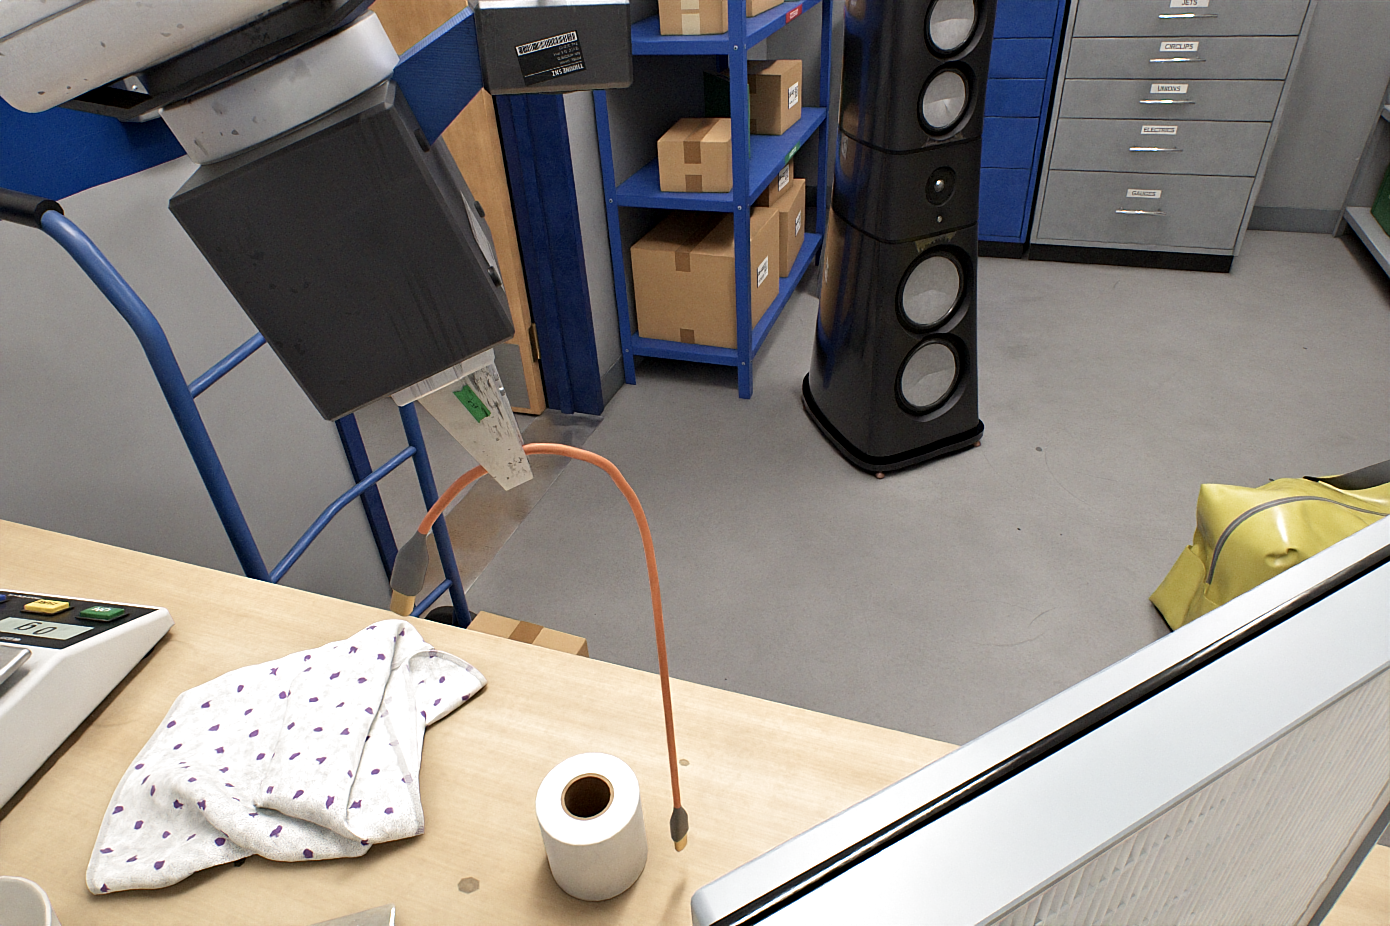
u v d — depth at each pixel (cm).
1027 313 306.7
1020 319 303.2
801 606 193.2
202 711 61.1
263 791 52.5
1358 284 309.8
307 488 153.7
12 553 78.6
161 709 62.2
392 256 22.3
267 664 63.5
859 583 198.1
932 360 224.5
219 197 20.6
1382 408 243.9
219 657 66.2
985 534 209.6
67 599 68.5
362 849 51.2
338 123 20.6
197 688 62.1
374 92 22.6
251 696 62.0
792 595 196.2
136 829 54.0
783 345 297.8
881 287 209.2
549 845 47.0
